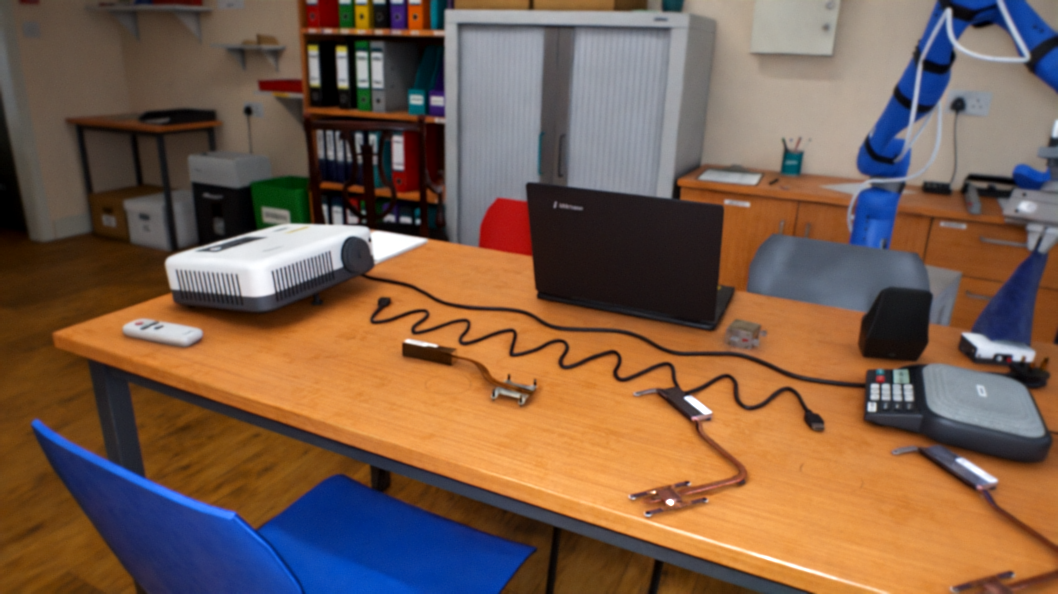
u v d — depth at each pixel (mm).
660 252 1147
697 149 2890
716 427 883
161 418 2256
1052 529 702
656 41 2498
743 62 2824
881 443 857
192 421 2246
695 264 1132
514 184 2913
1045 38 1174
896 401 910
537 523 1826
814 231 2436
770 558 654
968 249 2243
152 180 4599
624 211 1133
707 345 1133
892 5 2542
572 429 867
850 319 1269
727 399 956
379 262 1500
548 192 1174
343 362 1026
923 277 1453
